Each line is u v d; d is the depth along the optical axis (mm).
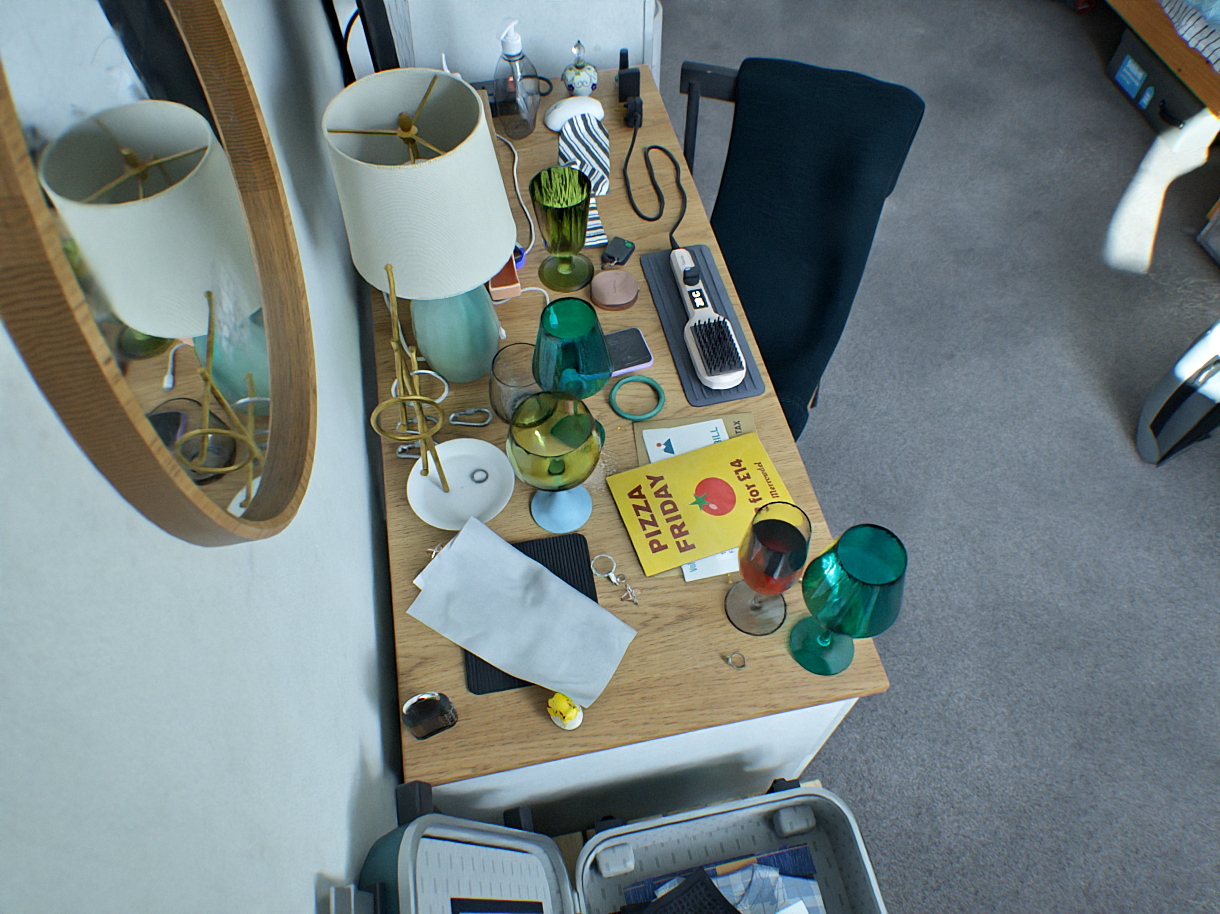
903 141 1394
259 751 577
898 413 2053
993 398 2071
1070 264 2306
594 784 1112
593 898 1097
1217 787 1585
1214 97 2304
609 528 1053
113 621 418
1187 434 1837
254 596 619
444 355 1114
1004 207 2432
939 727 1650
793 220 1542
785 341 1569
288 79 1089
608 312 1247
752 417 1137
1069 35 2869
